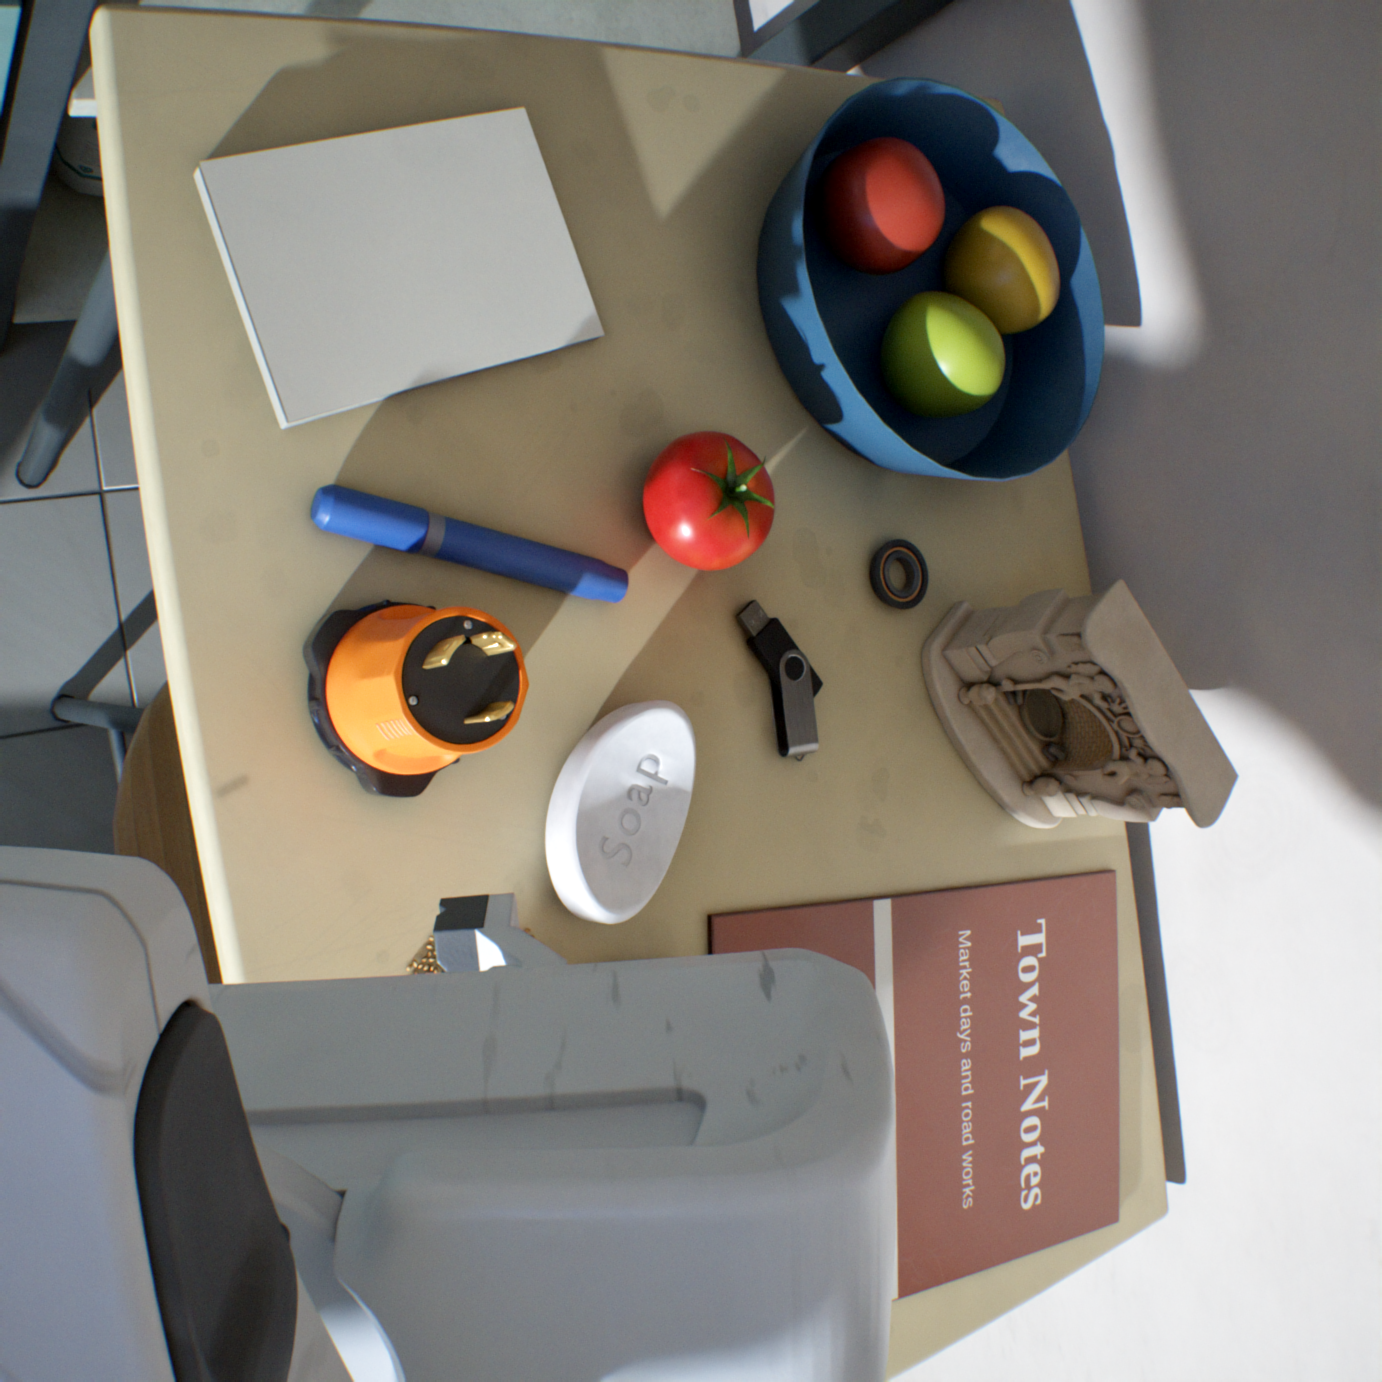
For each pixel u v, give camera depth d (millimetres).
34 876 84
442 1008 198
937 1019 647
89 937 79
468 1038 190
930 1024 644
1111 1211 710
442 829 521
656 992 200
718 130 613
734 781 596
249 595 485
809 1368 152
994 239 637
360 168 507
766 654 598
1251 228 632
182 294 476
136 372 468
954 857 664
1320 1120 674
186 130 479
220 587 479
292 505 496
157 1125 81
